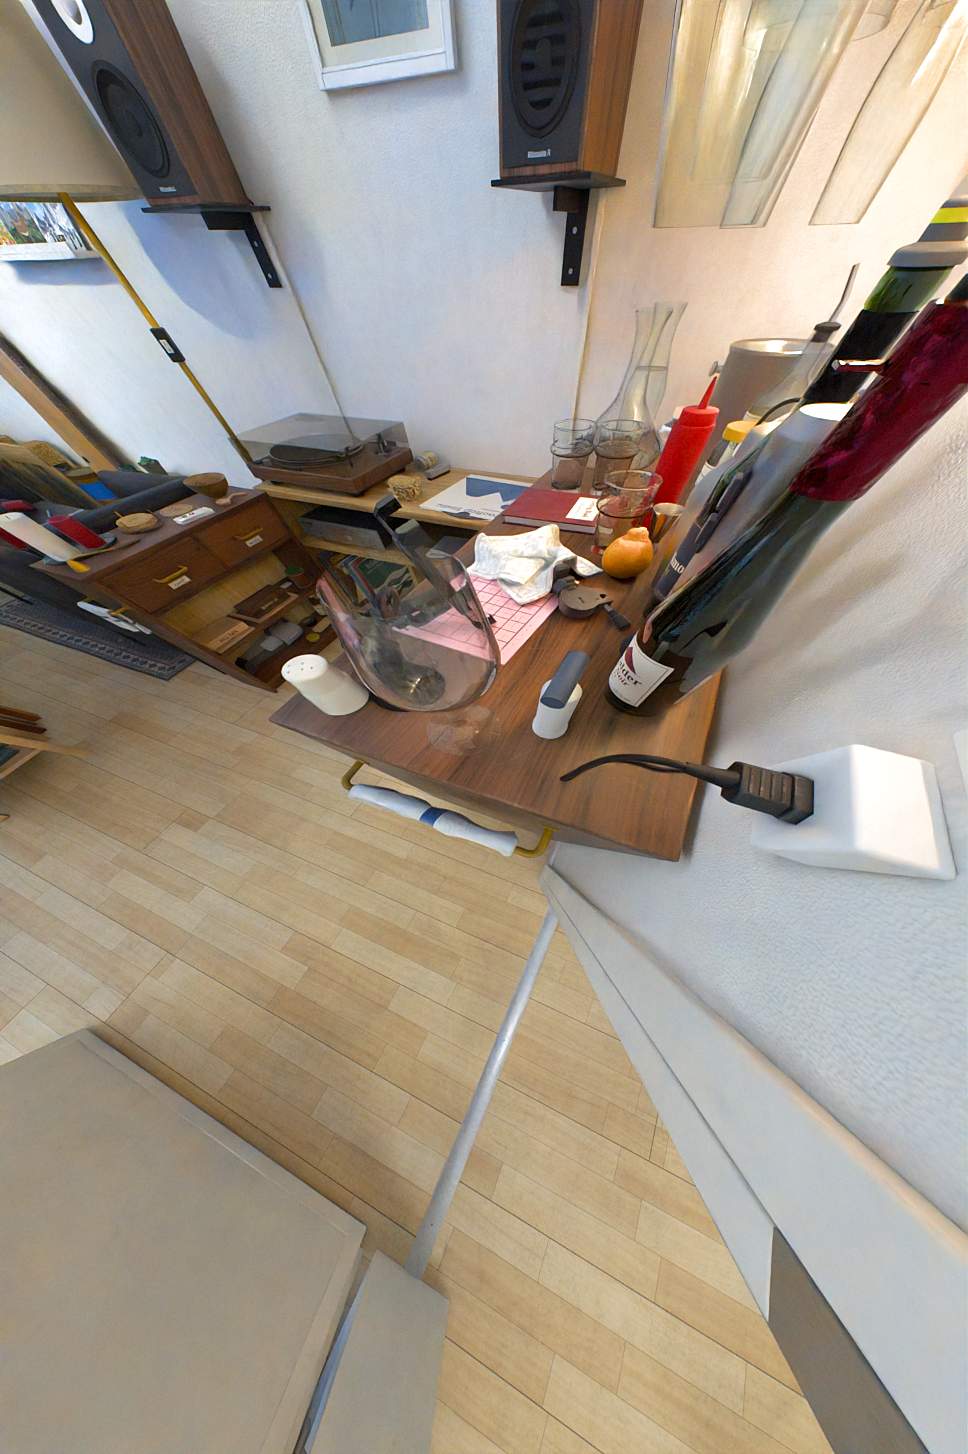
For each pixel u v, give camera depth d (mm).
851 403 332
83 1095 686
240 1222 589
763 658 335
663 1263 617
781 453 181
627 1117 720
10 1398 385
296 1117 731
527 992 841
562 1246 630
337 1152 701
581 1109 728
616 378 789
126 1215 550
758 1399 544
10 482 1607
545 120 457
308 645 1491
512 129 474
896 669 180
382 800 425
